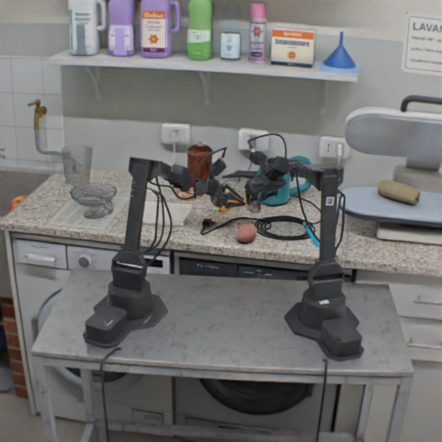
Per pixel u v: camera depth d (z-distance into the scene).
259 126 2.708
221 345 1.839
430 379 2.323
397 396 1.770
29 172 2.934
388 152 2.384
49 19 2.690
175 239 2.283
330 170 1.828
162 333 1.884
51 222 2.378
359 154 2.675
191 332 1.893
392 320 1.962
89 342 1.821
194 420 2.585
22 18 2.708
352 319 1.950
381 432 2.454
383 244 2.280
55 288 2.466
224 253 2.248
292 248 2.241
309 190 2.708
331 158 2.704
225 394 2.462
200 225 2.387
